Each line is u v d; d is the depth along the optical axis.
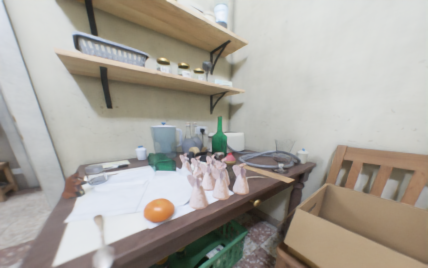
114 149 0.789
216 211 0.335
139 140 0.856
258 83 0.969
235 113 1.186
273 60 0.863
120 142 0.798
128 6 0.607
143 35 0.744
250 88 1.027
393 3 0.499
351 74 0.611
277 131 0.922
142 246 0.239
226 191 0.384
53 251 0.226
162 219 0.278
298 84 0.778
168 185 0.463
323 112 0.712
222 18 0.864
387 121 0.556
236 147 0.966
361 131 0.617
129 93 0.768
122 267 0.265
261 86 0.956
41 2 0.533
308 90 0.746
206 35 0.804
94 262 0.207
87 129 0.700
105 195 0.396
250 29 0.946
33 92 0.562
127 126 0.800
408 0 0.475
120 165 0.643
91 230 0.271
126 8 0.618
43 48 0.561
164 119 0.916
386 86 0.543
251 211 1.228
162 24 0.717
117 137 0.784
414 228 0.439
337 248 0.338
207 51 0.982
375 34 0.542
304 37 0.720
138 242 0.245
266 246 0.888
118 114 0.761
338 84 0.650
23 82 0.541
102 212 0.322
